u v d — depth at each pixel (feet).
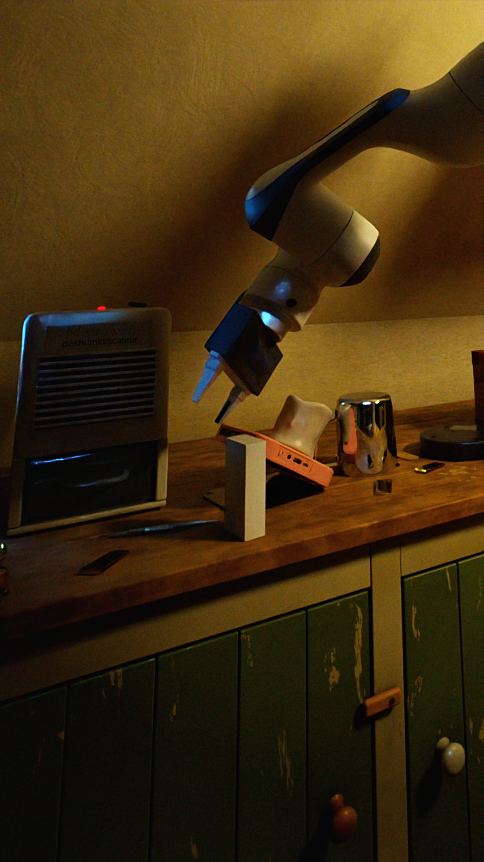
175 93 2.946
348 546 2.154
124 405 2.419
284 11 2.942
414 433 3.656
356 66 3.269
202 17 2.801
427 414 4.243
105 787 1.735
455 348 4.835
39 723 1.684
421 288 4.519
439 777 2.246
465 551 2.469
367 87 3.369
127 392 2.432
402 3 3.175
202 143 3.149
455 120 2.051
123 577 1.831
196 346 3.827
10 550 2.072
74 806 1.692
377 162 3.690
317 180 2.238
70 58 2.668
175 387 3.723
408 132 2.103
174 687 1.864
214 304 3.783
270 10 2.912
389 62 3.338
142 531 2.172
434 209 4.115
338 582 2.181
